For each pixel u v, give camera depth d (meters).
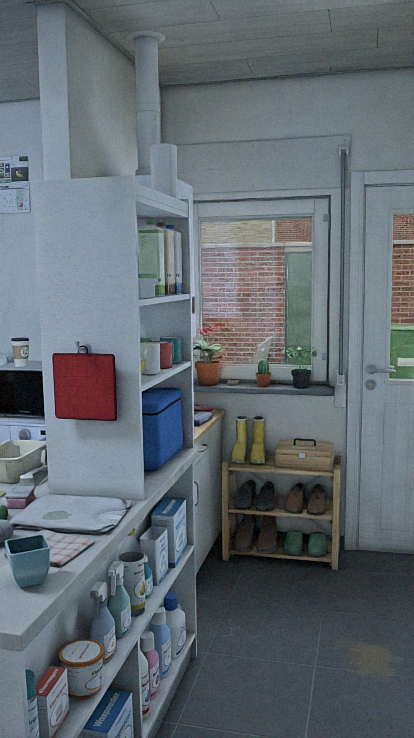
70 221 1.855
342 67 3.229
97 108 2.715
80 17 2.527
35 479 2.145
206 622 2.917
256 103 3.436
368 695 2.381
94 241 1.846
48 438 1.974
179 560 2.428
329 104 3.350
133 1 2.411
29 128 3.758
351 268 3.435
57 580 1.423
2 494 1.977
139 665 1.951
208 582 3.303
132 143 3.138
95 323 1.882
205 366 3.587
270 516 3.622
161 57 3.050
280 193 3.476
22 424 3.202
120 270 1.841
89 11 2.495
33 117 3.742
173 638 2.421
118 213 1.817
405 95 3.257
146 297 2.079
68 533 1.687
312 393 3.458
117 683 1.971
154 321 2.468
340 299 3.453
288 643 2.737
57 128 2.470
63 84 2.439
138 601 2.020
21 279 3.910
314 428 3.620
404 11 2.526
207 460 3.402
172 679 2.309
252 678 2.499
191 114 3.526
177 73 3.299
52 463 1.983
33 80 3.366
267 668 2.563
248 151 3.474
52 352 1.928
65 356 1.883
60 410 1.912
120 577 1.914
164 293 2.186
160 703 2.176
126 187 1.801
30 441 2.294
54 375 1.900
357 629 2.836
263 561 3.538
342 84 3.321
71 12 2.448
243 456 3.522
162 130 3.576
